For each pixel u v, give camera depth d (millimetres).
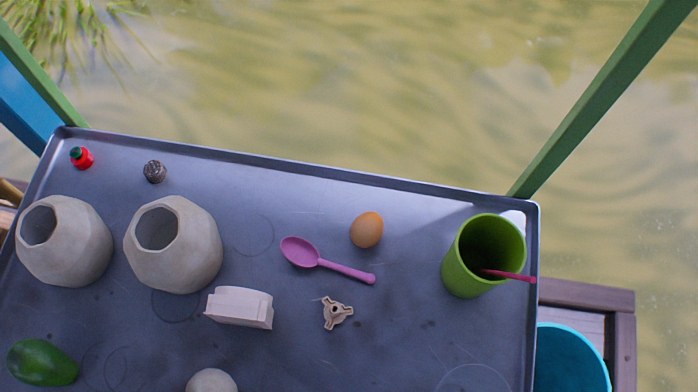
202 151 700
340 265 625
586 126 471
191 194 684
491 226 563
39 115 822
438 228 660
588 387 998
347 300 618
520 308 610
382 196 681
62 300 614
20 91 755
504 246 572
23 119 778
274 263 640
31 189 670
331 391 568
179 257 535
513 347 588
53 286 623
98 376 571
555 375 1148
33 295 616
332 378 575
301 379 574
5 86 715
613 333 1320
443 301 616
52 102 647
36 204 548
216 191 686
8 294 616
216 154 700
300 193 684
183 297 619
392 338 596
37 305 610
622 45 371
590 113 450
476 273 627
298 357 586
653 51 354
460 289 578
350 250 647
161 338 595
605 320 1369
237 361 584
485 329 599
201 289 624
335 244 651
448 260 571
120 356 583
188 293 612
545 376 1200
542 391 1216
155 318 606
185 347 590
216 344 593
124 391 564
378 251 646
